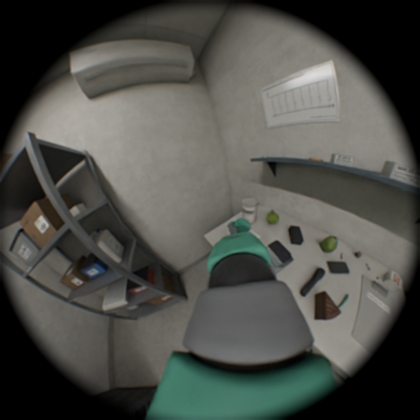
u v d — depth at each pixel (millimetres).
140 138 427
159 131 474
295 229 385
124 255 468
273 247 305
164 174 651
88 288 198
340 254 154
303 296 149
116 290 490
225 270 70
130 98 210
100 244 308
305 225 412
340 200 175
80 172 240
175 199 789
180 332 493
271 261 273
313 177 285
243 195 929
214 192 983
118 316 380
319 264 204
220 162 870
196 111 511
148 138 459
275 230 486
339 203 184
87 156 220
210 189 942
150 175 594
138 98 241
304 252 292
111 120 231
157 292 556
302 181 358
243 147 614
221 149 809
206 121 600
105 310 291
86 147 204
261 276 55
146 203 659
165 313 693
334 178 176
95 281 259
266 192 658
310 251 277
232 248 101
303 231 387
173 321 608
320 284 143
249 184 784
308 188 339
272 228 507
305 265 243
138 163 504
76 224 144
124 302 416
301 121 178
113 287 513
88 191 329
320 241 279
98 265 300
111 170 401
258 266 63
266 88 169
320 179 251
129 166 474
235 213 1225
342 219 179
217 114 570
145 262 837
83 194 305
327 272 154
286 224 489
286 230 451
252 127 437
